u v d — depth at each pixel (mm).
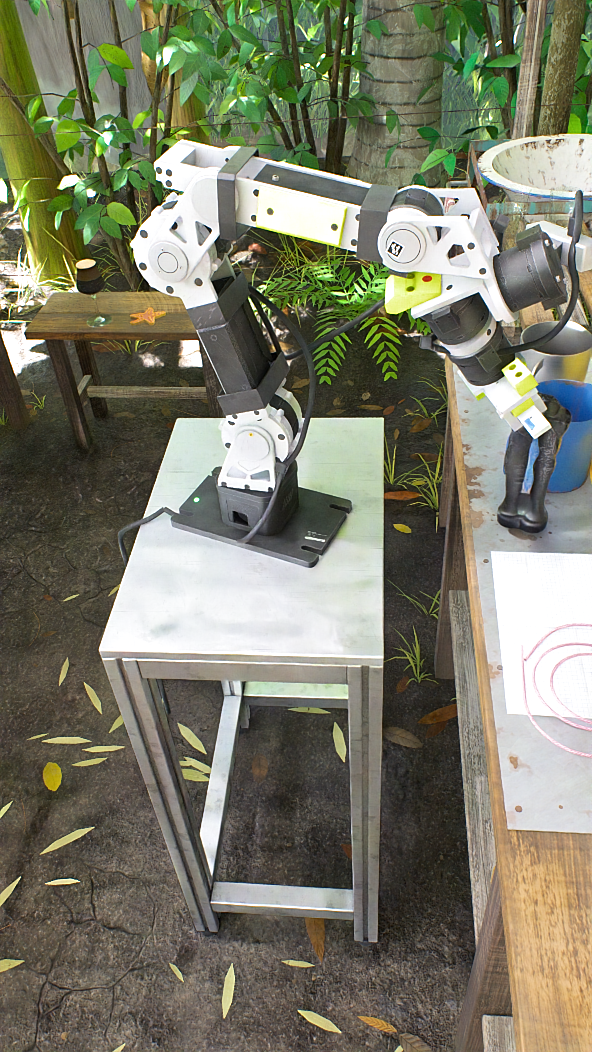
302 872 1508
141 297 2420
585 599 911
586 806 726
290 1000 1347
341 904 1324
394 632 1932
